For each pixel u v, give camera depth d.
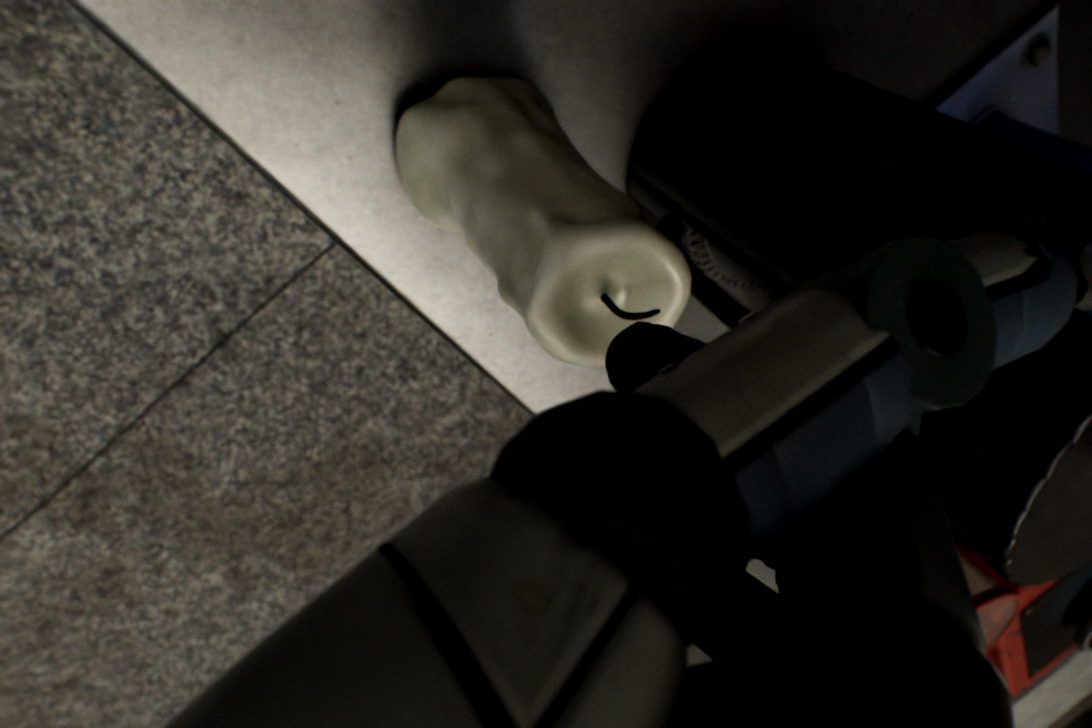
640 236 0.173
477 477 0.054
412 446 1.479
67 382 1.101
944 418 0.177
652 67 0.270
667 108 0.272
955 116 0.346
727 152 0.243
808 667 0.052
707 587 0.051
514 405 1.535
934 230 0.184
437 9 0.226
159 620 1.455
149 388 1.165
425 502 1.589
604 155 0.283
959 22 0.321
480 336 0.307
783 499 0.057
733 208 0.239
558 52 0.251
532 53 0.248
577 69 0.258
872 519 0.069
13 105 0.889
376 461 1.461
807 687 0.050
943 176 0.191
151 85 0.928
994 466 0.167
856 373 0.062
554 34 0.247
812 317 0.063
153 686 1.555
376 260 0.267
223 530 1.396
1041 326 0.077
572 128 0.270
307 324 1.223
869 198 0.200
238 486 1.352
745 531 0.055
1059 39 0.355
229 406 1.248
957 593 0.063
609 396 0.057
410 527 0.051
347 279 1.207
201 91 0.211
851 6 0.292
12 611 1.296
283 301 1.181
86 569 1.310
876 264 0.065
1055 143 0.326
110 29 0.195
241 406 1.258
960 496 0.182
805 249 0.212
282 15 0.209
